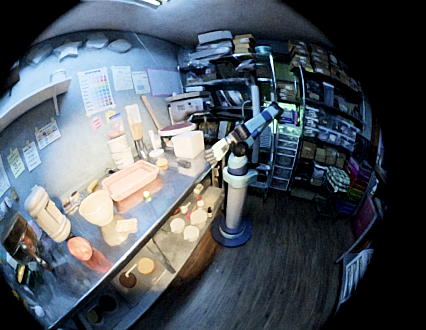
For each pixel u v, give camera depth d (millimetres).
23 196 374
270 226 1206
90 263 305
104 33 440
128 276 685
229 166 865
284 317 323
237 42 785
